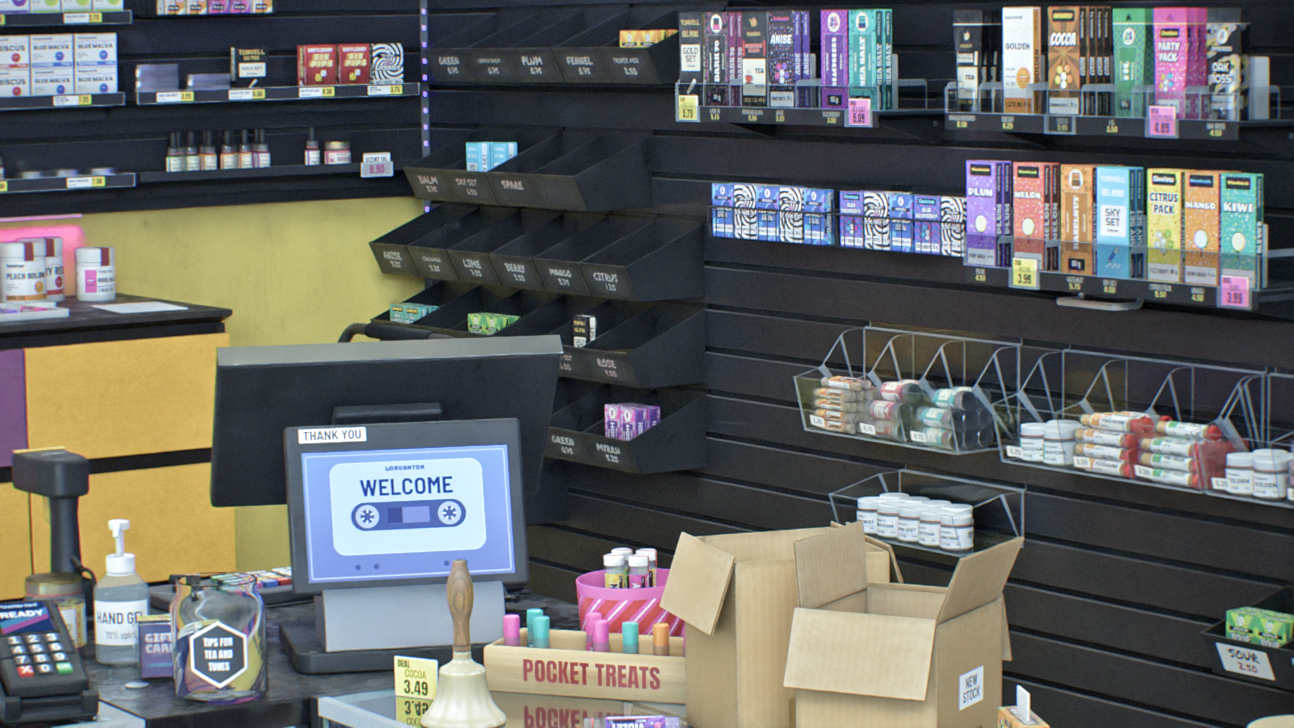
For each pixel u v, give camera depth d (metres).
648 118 5.474
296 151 5.937
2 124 5.571
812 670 2.601
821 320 5.137
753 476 5.300
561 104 5.700
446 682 2.896
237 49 5.770
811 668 2.602
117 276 5.758
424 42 6.074
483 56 5.604
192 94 5.674
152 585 5.363
